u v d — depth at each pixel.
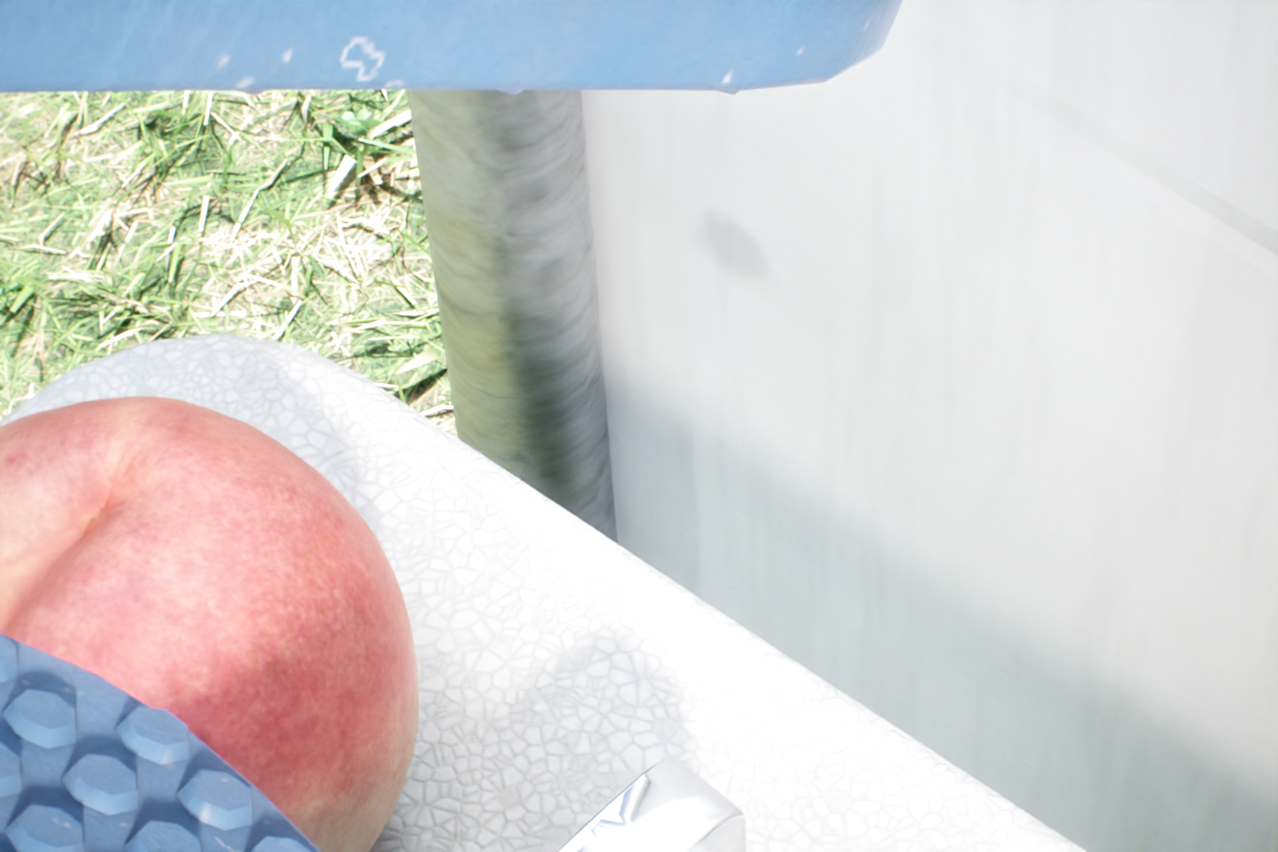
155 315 1.469
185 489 0.407
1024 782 0.803
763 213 0.701
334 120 1.529
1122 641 0.720
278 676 0.398
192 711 0.392
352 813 0.413
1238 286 0.597
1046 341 0.657
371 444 0.501
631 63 0.073
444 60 0.068
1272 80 0.548
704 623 0.478
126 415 0.420
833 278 0.699
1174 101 0.572
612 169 0.732
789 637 0.839
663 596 0.482
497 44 0.069
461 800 0.461
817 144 0.667
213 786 0.115
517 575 0.485
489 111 0.694
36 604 0.395
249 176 1.522
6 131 1.548
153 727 0.117
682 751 0.465
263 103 1.551
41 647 0.391
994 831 0.455
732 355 0.754
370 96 1.551
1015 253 0.643
